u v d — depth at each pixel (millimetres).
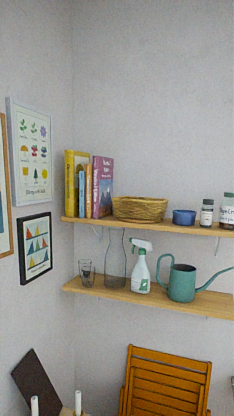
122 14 1023
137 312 1305
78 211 1110
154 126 1082
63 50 1048
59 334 1287
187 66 998
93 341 1427
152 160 1116
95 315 1384
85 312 1399
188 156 1069
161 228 958
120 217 1044
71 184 1042
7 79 789
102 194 1055
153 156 1111
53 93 1017
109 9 1033
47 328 1173
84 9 1060
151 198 1108
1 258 825
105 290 1125
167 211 1146
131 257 1247
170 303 1033
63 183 1162
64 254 1244
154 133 1088
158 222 1018
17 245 917
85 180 1026
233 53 945
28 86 879
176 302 1043
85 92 1134
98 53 1082
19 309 968
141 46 1029
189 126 1043
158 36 1004
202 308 1003
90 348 1444
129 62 1055
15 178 843
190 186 1094
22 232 905
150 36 1012
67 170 1030
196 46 974
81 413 981
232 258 1109
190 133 1048
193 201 1104
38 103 938
